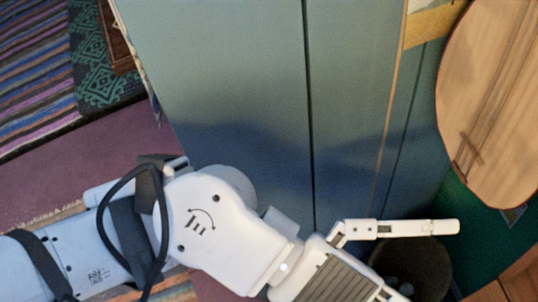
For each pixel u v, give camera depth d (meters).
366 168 0.837
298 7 0.455
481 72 0.487
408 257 1.256
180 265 1.396
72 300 0.336
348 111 0.654
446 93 0.581
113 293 1.364
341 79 0.585
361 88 0.619
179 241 0.378
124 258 0.387
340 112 0.648
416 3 0.512
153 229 0.410
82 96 1.673
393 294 0.419
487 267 1.005
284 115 0.601
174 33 0.420
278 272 0.405
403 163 0.889
